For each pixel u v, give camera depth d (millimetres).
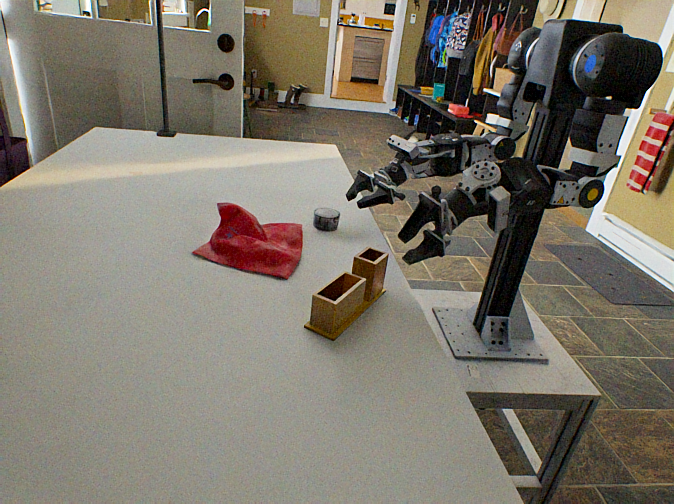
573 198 845
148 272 797
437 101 5693
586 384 1102
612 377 1890
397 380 617
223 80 1783
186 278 793
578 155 862
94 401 531
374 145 5235
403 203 3552
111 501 427
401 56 7036
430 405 581
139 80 1791
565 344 2068
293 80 7045
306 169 1455
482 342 1194
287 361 628
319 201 1206
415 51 7023
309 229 1036
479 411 1637
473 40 5212
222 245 869
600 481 1423
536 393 1055
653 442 1591
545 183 821
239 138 1726
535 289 2513
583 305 2411
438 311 1313
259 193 1212
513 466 1437
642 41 763
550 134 980
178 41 1729
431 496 467
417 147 1038
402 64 7091
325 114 6700
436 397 595
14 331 624
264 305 744
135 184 1175
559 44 879
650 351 2090
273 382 589
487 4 5096
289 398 567
